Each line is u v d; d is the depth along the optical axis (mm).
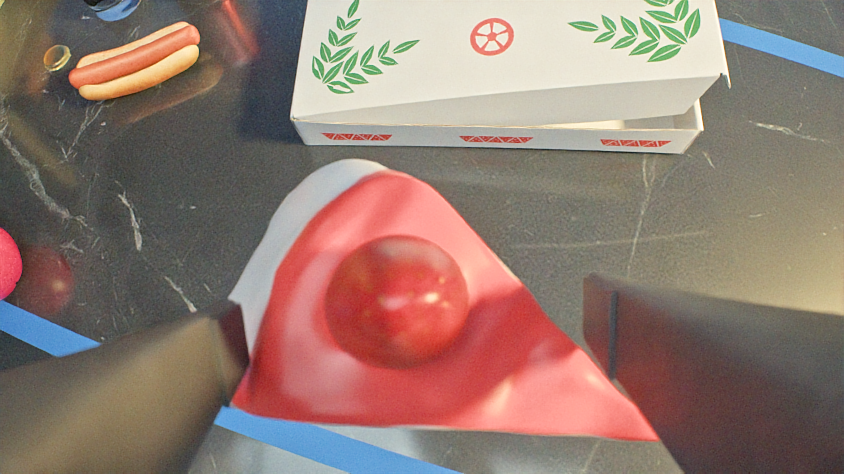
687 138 413
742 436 53
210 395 87
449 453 392
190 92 489
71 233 457
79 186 470
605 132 408
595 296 98
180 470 73
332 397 101
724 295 412
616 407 105
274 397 101
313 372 102
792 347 51
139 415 63
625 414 104
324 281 108
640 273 421
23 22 533
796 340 52
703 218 430
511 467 387
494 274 109
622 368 88
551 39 372
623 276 421
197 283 438
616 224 433
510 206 442
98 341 429
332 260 109
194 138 475
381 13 418
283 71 489
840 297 405
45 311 438
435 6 405
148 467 63
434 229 107
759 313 63
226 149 470
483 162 453
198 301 434
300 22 503
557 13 375
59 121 491
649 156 447
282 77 487
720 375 58
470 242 109
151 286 439
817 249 417
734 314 64
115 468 56
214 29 508
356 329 79
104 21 522
